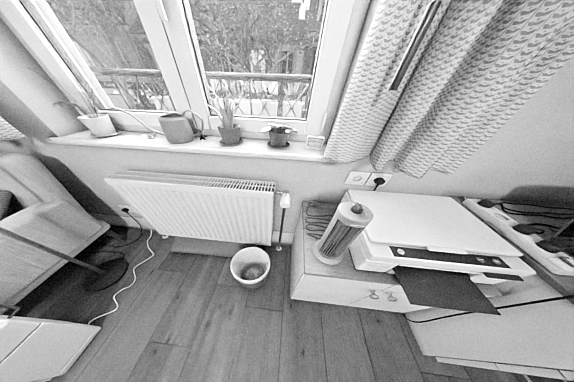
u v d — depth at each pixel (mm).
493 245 466
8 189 735
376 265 490
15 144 774
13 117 668
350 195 654
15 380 530
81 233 905
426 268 469
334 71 545
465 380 685
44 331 585
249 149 662
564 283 405
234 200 734
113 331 782
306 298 830
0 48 553
